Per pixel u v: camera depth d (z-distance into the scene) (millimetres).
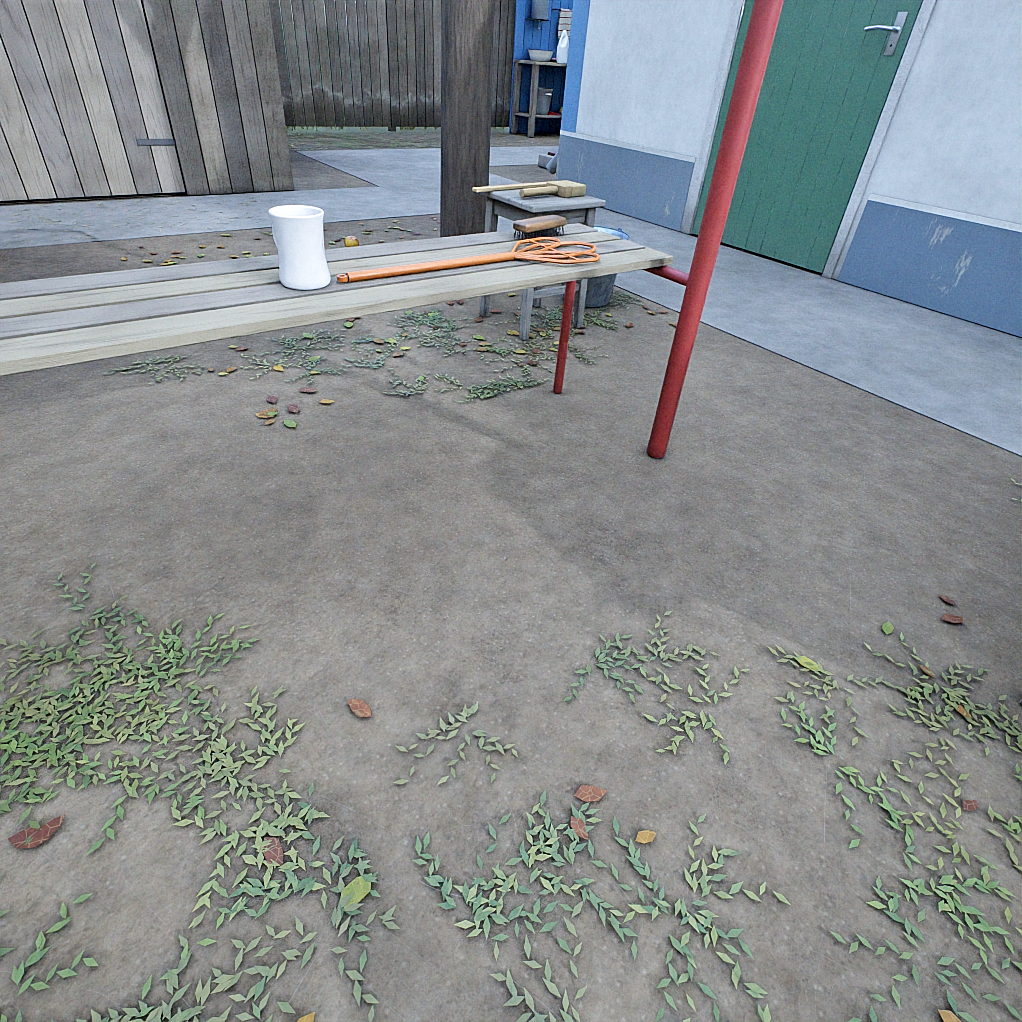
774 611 1192
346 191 4116
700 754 934
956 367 2275
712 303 2697
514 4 6997
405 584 1185
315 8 5928
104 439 1522
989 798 908
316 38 6059
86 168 3366
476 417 1736
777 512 1460
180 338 884
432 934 723
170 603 1107
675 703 1006
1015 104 2395
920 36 2554
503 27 7059
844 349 2349
